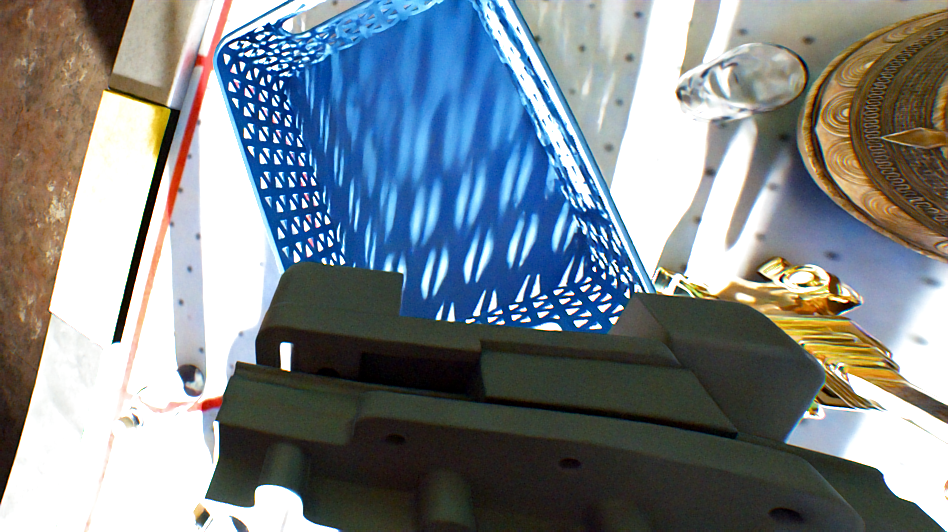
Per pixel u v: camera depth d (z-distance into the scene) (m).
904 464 0.248
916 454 0.248
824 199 0.271
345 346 0.059
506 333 0.058
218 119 0.450
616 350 0.055
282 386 0.057
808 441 0.260
